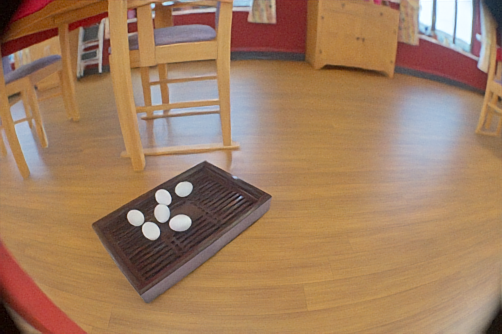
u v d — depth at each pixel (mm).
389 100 1744
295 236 671
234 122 1277
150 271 554
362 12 2111
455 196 786
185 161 974
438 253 575
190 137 1141
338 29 2235
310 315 474
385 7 2039
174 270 508
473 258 529
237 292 527
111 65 783
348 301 496
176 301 497
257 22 2578
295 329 448
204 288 532
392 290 503
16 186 788
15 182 812
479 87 2923
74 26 1146
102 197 778
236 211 698
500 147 1216
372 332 419
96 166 937
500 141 1314
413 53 2739
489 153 1118
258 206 688
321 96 1680
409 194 809
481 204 731
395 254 596
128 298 485
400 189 835
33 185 805
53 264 518
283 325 457
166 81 1254
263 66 2467
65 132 1240
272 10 2417
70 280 491
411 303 462
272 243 651
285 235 674
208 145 1052
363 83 2116
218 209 707
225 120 987
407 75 2871
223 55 847
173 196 794
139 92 1791
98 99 1734
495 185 834
